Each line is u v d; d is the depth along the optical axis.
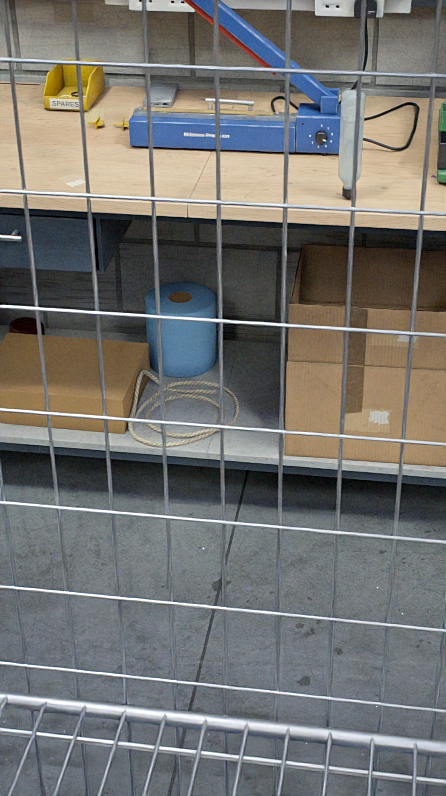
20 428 2.957
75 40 0.848
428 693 2.468
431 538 2.894
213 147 2.584
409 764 2.313
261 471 3.135
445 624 1.078
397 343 2.639
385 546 2.870
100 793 1.088
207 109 2.599
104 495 3.054
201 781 2.283
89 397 2.888
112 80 3.058
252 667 2.535
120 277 3.359
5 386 2.933
